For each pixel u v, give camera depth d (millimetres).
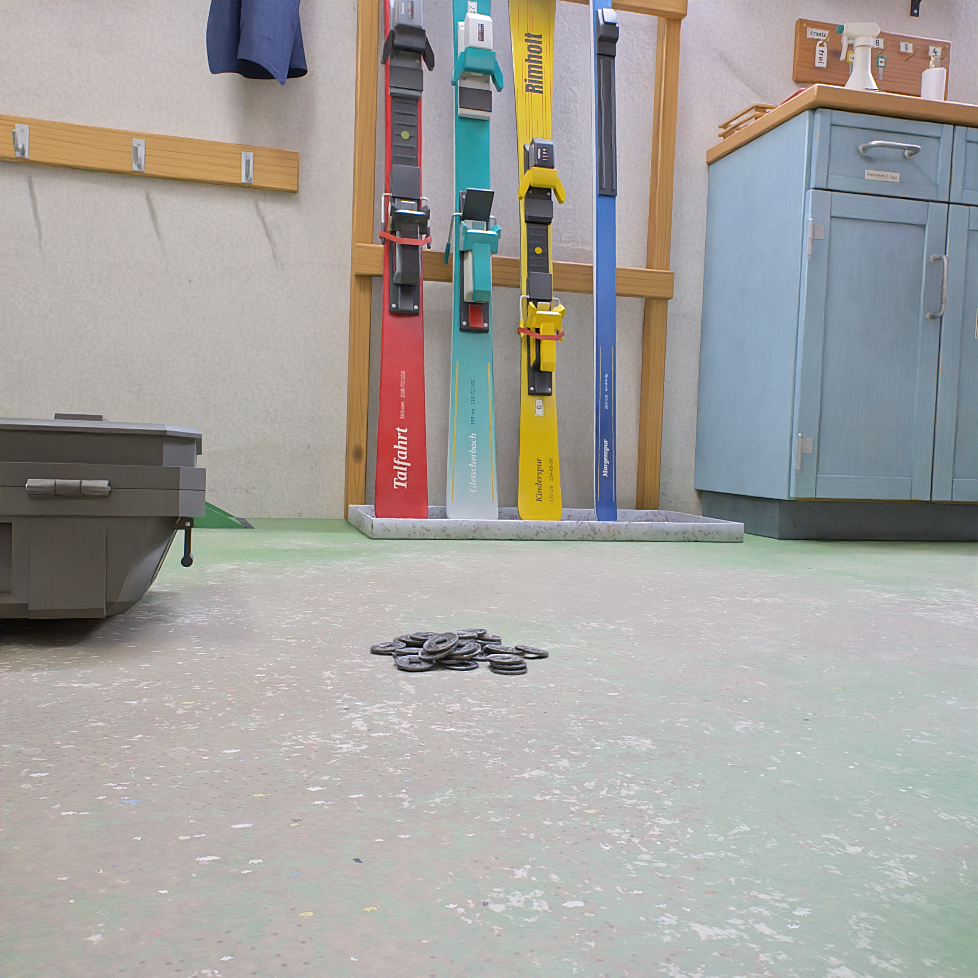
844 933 336
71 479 727
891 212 1835
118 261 1858
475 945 317
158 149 1847
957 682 721
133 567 749
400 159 1818
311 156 1943
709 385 2134
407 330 1798
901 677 729
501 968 304
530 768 490
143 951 308
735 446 2018
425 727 554
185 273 1891
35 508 719
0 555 723
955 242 1874
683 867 382
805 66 2203
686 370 2182
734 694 657
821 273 1802
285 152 1908
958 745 562
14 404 1822
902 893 369
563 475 2116
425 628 848
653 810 440
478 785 463
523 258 1889
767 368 1906
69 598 729
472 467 1809
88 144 1815
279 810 425
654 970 307
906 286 1859
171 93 1869
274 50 1789
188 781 457
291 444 1959
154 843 388
